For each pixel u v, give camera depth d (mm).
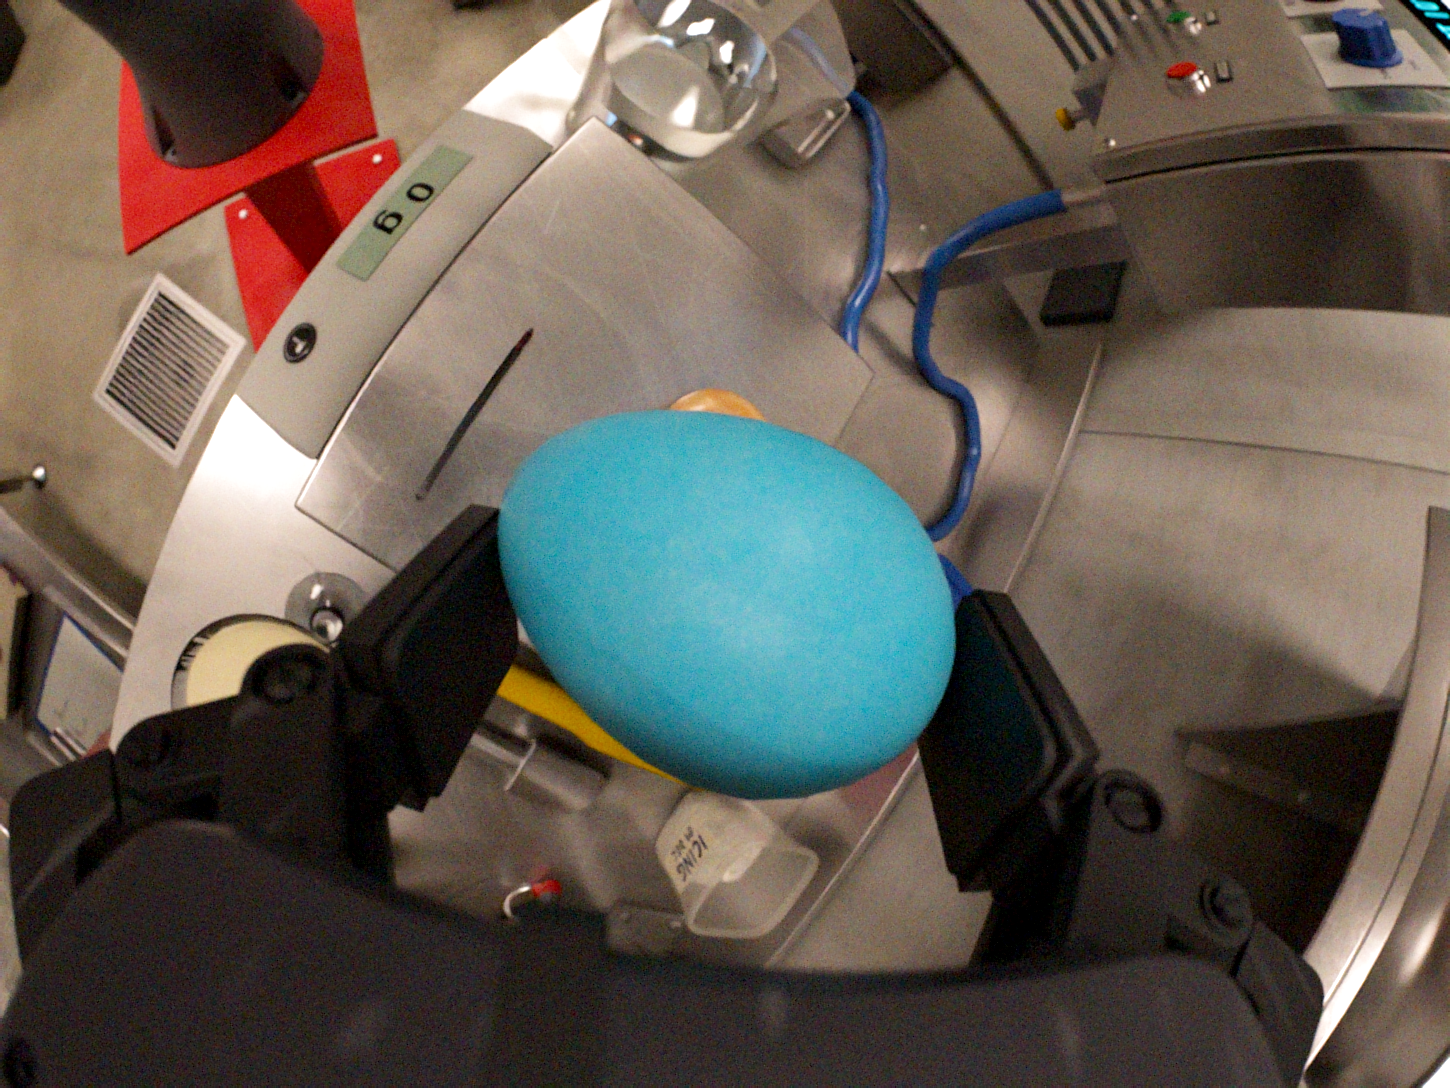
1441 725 65
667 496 66
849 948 457
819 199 491
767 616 62
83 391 687
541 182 292
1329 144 96
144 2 119
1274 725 201
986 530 614
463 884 429
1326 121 89
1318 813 203
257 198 545
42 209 482
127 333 731
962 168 687
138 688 276
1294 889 189
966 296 601
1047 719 60
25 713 484
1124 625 436
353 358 282
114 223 639
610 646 66
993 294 625
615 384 336
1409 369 229
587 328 322
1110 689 417
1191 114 159
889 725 68
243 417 305
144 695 279
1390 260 105
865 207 517
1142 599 433
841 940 470
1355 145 83
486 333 296
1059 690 63
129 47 146
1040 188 629
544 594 70
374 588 371
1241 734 246
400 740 60
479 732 402
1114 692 412
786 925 510
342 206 930
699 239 344
